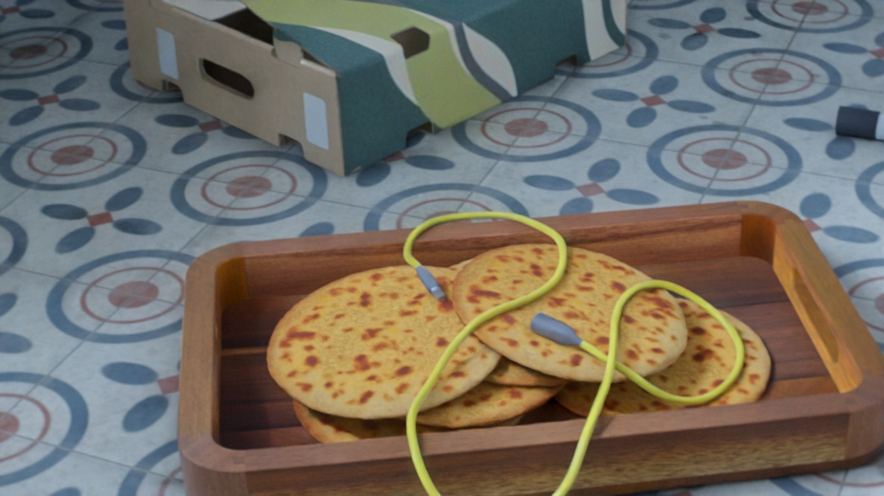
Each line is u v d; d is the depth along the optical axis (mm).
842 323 1165
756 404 1084
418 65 1519
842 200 1433
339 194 1475
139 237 1419
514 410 1117
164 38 1637
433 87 1545
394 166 1519
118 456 1146
